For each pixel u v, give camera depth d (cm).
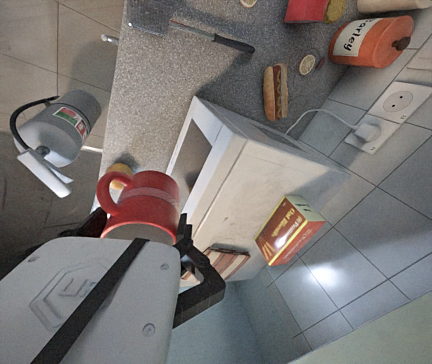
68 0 89.8
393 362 16.3
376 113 46.3
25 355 7.0
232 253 46.1
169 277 11.0
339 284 47.7
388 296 39.5
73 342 7.0
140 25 31.8
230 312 73.0
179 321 11.3
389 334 16.8
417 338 15.4
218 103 50.2
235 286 83.3
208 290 12.6
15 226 154.8
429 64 39.5
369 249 43.6
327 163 42.2
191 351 57.9
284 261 41.5
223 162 29.0
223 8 38.4
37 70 101.5
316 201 44.3
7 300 8.9
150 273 11.0
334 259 49.7
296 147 43.1
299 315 55.3
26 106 70.9
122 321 8.5
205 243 41.2
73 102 92.9
